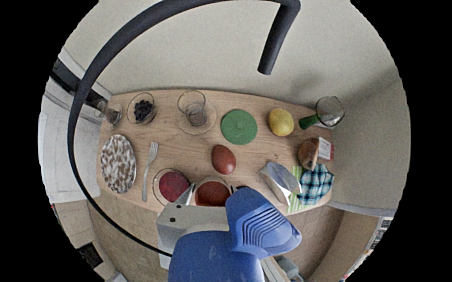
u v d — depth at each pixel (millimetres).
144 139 298
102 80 225
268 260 683
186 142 308
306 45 145
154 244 767
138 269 526
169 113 321
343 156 332
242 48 198
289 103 363
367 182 164
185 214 103
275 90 339
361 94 186
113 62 173
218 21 133
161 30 136
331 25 63
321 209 994
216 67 266
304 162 275
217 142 315
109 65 176
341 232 736
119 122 300
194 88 367
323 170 300
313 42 129
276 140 330
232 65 256
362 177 199
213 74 295
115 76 235
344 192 278
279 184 298
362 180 195
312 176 300
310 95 318
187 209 114
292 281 318
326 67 178
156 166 287
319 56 157
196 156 303
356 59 92
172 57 221
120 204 826
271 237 53
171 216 95
